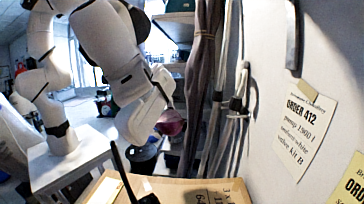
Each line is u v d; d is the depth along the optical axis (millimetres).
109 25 165
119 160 147
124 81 194
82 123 2422
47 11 273
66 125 451
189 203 287
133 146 1312
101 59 186
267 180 240
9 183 665
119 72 202
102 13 154
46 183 273
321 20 104
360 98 67
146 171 1171
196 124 652
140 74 194
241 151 425
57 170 341
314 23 118
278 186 197
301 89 162
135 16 250
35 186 245
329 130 108
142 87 186
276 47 224
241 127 442
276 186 203
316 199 102
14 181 725
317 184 109
